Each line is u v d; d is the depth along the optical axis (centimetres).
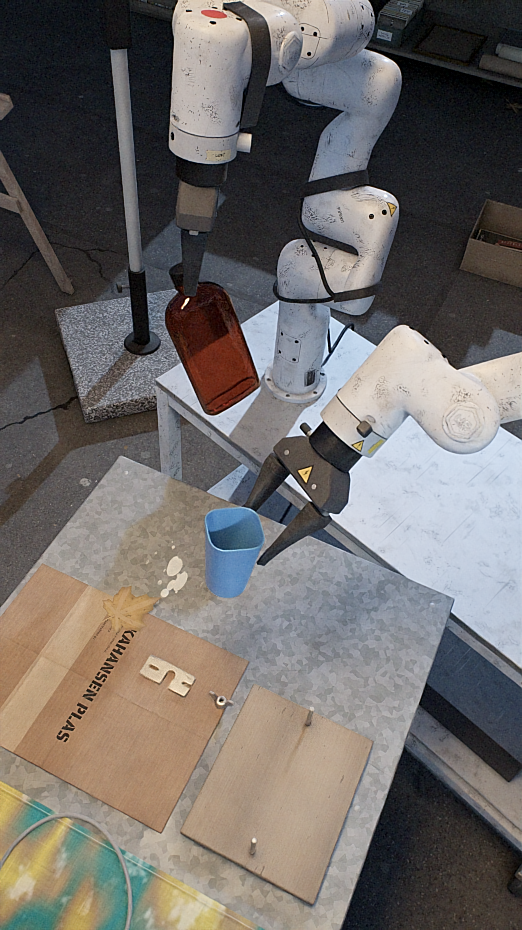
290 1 91.1
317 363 143.9
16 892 86.1
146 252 288.9
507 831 150.3
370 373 79.5
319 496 81.9
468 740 156.1
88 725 97.6
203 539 116.6
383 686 103.9
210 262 287.8
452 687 155.2
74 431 232.0
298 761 95.4
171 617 108.2
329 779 94.3
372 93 110.5
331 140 119.0
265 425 144.2
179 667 103.2
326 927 86.0
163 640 105.5
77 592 109.2
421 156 345.4
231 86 78.1
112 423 235.0
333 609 110.7
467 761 156.3
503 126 367.1
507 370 85.6
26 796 92.2
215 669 103.4
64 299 269.1
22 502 214.6
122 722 98.2
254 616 109.1
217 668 103.5
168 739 97.2
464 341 269.5
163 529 117.3
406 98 378.4
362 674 104.8
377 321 273.1
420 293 284.6
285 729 97.8
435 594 113.4
